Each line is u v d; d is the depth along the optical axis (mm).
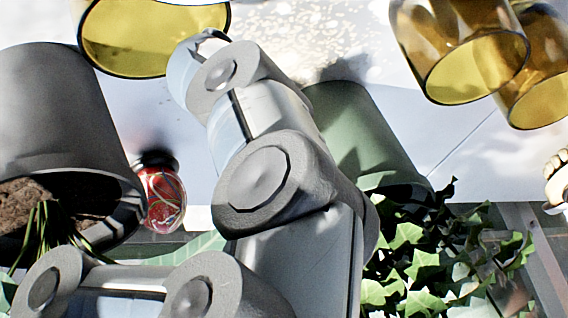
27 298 117
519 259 540
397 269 494
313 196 111
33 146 406
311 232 109
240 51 145
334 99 583
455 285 495
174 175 602
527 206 988
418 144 733
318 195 112
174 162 613
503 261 564
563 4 601
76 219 471
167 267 106
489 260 1136
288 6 508
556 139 823
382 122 587
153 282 102
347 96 587
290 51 550
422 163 771
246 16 504
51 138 412
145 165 601
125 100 541
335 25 541
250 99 134
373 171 540
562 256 1176
